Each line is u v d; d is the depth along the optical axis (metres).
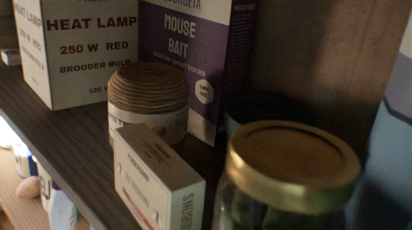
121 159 0.319
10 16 0.664
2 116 0.485
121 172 0.325
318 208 0.179
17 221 0.728
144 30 0.477
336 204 0.182
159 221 0.273
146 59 0.491
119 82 0.357
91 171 0.376
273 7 0.400
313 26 0.370
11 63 0.623
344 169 0.190
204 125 0.444
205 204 0.345
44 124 0.455
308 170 0.189
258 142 0.211
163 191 0.258
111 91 0.368
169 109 0.361
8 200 0.780
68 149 0.409
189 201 0.262
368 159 0.295
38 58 0.481
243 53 0.411
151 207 0.280
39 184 0.783
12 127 0.460
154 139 0.313
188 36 0.420
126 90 0.350
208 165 0.406
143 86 0.348
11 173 0.863
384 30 0.321
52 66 0.463
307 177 0.180
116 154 0.329
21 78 0.582
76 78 0.489
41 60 0.472
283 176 0.178
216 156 0.424
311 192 0.174
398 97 0.258
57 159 0.390
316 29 0.369
